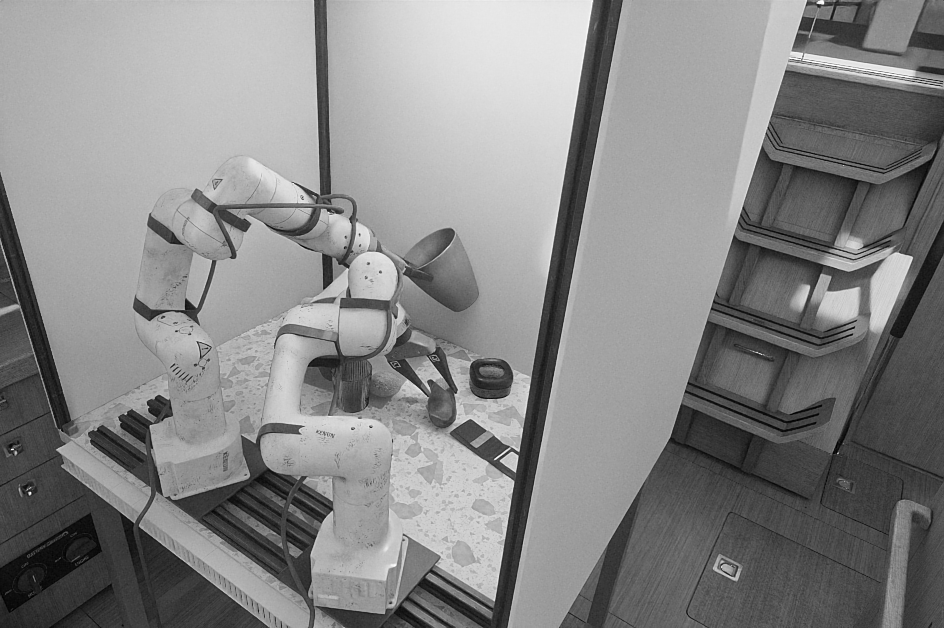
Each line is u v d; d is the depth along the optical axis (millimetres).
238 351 1530
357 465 852
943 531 1169
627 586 2057
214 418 1084
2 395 1430
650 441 1150
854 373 2341
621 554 1534
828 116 2528
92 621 1809
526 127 1296
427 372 1522
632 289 655
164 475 1070
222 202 947
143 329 1052
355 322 976
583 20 1156
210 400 1063
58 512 1654
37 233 1107
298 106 1501
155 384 1400
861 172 2331
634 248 608
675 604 2015
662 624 1951
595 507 902
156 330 1033
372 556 935
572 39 1179
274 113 1449
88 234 1183
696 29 538
